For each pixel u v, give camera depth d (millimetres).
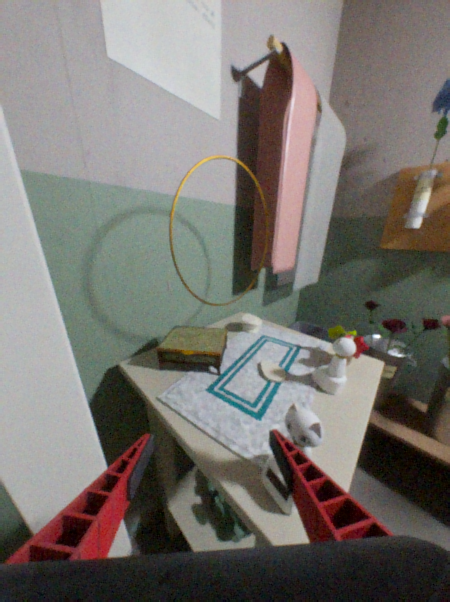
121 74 357
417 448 741
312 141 908
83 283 396
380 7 745
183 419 323
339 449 282
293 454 97
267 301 973
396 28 732
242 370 436
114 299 447
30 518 166
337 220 1015
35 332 139
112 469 87
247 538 561
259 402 354
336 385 371
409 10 701
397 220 845
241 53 525
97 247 398
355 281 1025
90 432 186
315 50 756
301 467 88
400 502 797
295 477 86
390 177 842
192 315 633
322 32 760
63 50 300
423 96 728
